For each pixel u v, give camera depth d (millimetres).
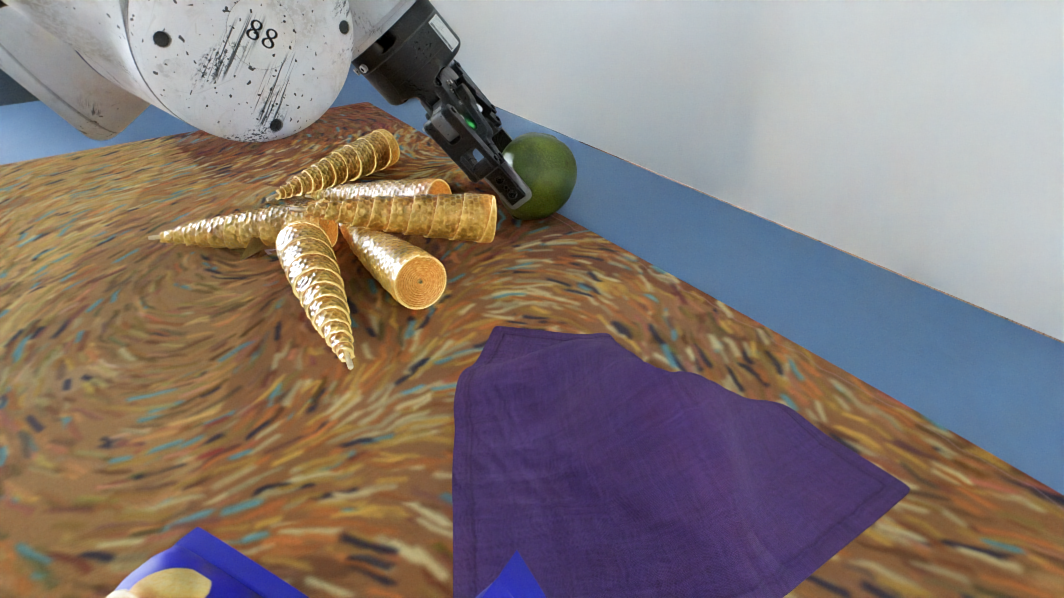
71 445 346
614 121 701
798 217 539
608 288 471
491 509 299
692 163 622
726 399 302
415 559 280
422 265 437
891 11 429
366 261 477
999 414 348
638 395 291
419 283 440
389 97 495
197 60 267
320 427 353
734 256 510
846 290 462
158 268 517
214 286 488
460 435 343
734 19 533
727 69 555
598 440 307
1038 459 320
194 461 334
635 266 499
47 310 466
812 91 494
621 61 663
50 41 351
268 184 670
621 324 431
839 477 311
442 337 423
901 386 370
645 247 527
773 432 322
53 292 488
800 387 371
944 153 428
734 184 586
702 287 471
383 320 443
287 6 284
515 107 864
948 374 378
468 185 652
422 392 376
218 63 273
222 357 411
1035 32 367
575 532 287
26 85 356
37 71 352
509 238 546
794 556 273
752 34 523
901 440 333
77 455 340
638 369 293
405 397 373
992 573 267
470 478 317
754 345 407
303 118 308
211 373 397
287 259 460
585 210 594
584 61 713
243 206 622
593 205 603
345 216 496
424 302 448
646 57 631
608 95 696
